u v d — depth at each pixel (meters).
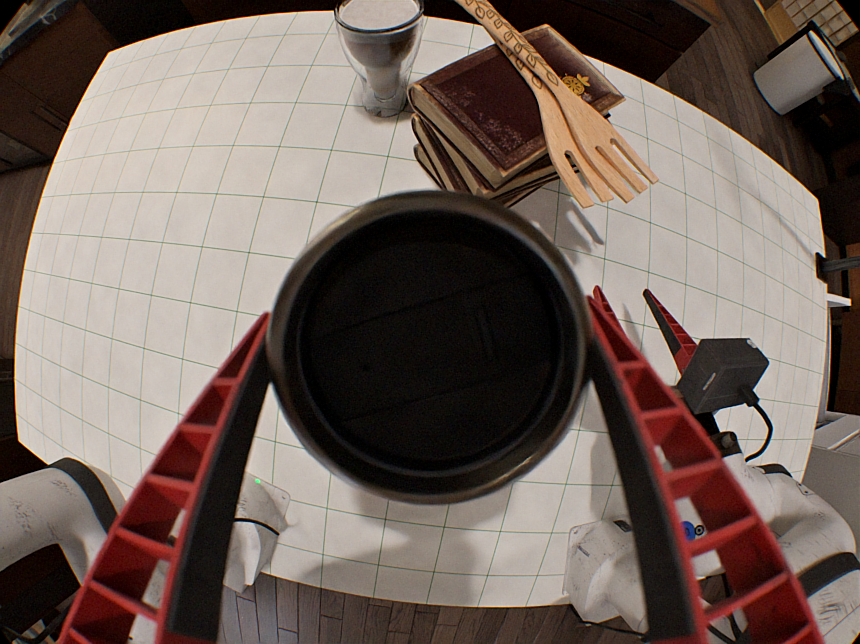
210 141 0.417
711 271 0.459
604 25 0.519
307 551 0.417
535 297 0.099
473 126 0.276
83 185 0.399
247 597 1.080
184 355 0.412
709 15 0.350
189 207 0.415
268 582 1.089
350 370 0.105
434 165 0.391
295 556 0.415
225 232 0.418
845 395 1.035
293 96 0.425
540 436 0.094
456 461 0.107
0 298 0.996
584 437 0.441
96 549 0.143
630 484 0.064
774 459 0.467
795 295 0.476
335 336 0.103
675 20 0.418
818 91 0.862
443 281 0.098
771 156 1.274
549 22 0.563
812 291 0.482
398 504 0.425
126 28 0.430
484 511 0.432
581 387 0.087
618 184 0.264
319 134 0.427
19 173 1.005
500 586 0.431
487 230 0.086
